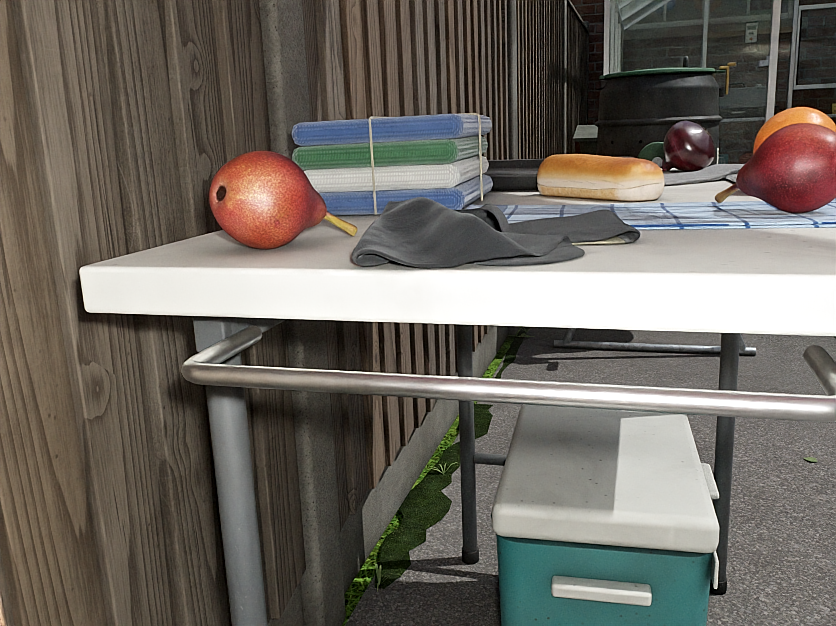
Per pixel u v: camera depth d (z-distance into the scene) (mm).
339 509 1263
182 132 803
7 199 591
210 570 887
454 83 1963
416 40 1598
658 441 1131
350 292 452
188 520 832
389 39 1442
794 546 1448
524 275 421
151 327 755
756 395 345
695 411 352
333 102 1192
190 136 814
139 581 759
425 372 1769
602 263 436
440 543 1511
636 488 990
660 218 601
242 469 575
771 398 343
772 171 576
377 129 708
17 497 603
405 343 1600
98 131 689
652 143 2498
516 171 1264
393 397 1533
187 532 830
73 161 654
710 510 930
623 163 762
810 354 406
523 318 426
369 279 447
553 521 946
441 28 1804
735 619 1245
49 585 641
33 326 620
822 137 560
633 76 2618
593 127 3536
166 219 785
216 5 868
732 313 395
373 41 1361
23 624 612
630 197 754
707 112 2602
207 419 879
